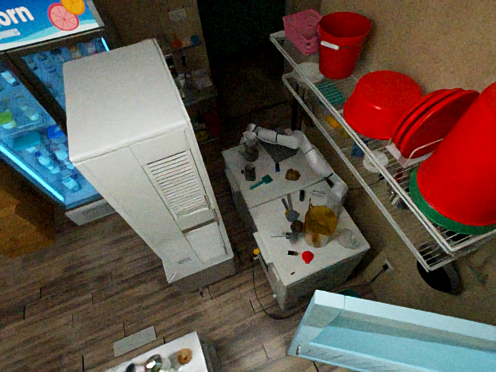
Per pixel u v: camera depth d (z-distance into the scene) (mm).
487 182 852
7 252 2845
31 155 2512
